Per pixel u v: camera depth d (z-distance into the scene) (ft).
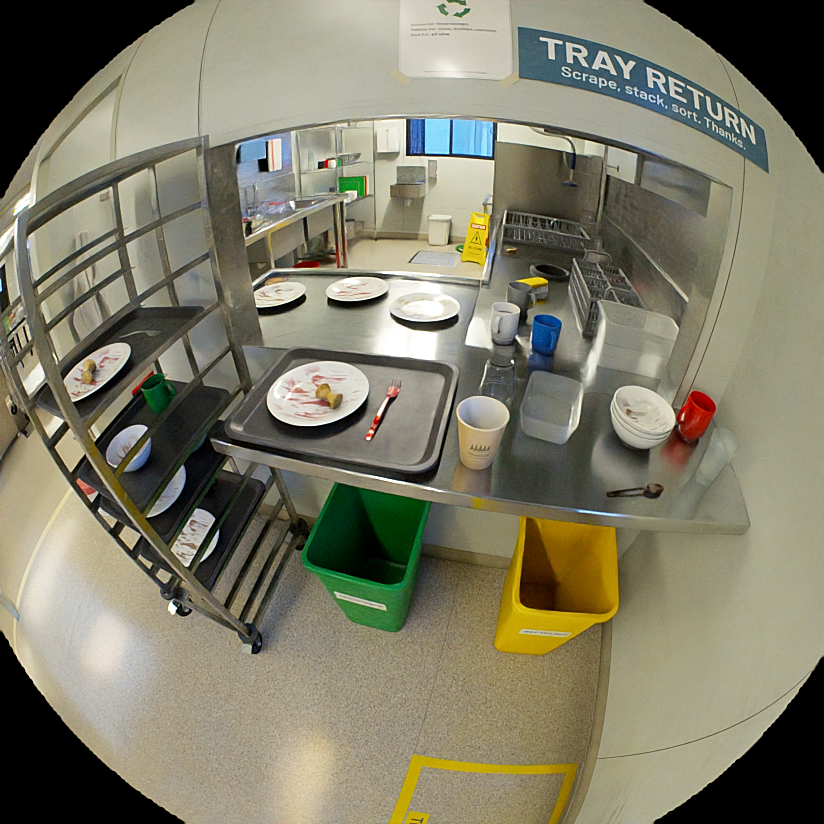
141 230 1.712
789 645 0.832
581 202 7.119
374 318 3.952
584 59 1.313
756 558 1.632
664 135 1.506
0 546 3.499
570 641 4.015
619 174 5.525
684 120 1.343
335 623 4.291
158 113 1.885
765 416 1.861
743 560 1.788
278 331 3.610
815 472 1.178
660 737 1.668
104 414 5.903
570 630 3.052
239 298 3.241
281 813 1.993
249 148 8.246
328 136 12.577
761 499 1.761
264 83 1.780
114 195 2.153
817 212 0.786
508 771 2.702
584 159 6.424
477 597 4.607
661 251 3.965
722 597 1.893
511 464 2.327
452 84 1.694
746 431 2.110
